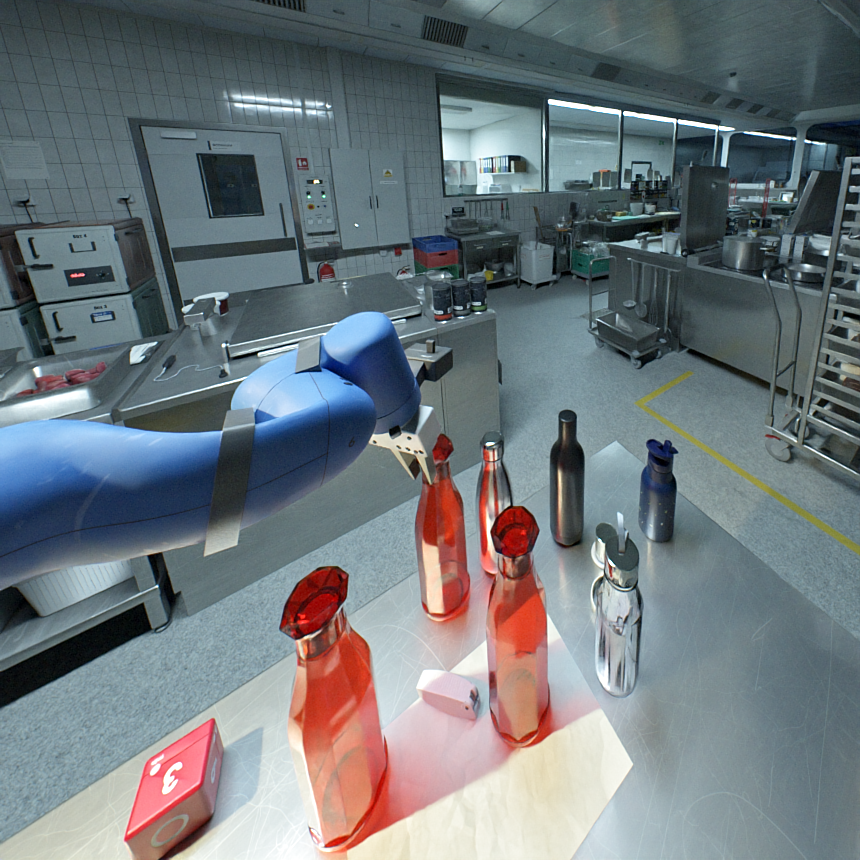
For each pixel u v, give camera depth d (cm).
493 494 57.7
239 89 336.2
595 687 47.7
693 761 41.6
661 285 316.9
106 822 37.9
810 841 36.5
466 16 357.3
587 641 52.4
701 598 57.7
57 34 270.1
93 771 93.5
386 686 47.9
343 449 28.1
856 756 41.9
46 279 244.0
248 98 341.1
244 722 44.8
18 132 267.0
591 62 477.6
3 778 92.5
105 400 110.9
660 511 65.0
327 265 395.8
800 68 539.1
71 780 92.1
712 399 247.6
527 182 625.4
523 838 36.8
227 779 40.6
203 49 317.7
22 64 263.1
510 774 40.8
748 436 212.1
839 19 361.1
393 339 37.7
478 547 61.3
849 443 206.0
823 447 203.1
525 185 632.2
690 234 320.1
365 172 393.2
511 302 443.7
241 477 22.0
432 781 40.3
